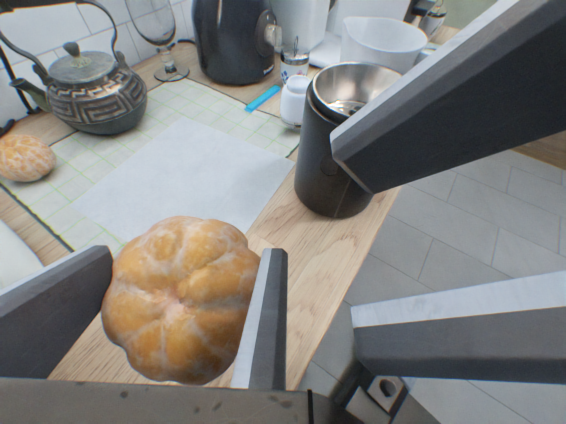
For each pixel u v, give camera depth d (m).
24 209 0.340
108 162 0.391
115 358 0.247
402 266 1.280
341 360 1.040
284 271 0.077
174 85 0.516
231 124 0.451
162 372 0.077
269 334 0.051
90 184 0.366
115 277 0.081
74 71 0.355
